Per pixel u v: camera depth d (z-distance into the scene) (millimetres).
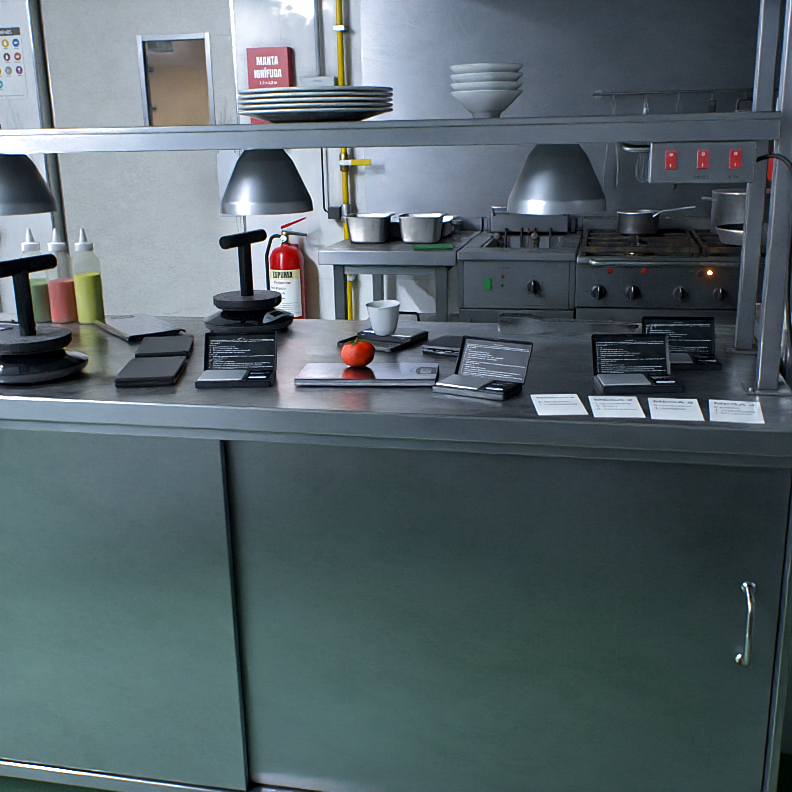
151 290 4414
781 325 1459
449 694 1582
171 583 1612
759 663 1451
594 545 1457
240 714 1655
